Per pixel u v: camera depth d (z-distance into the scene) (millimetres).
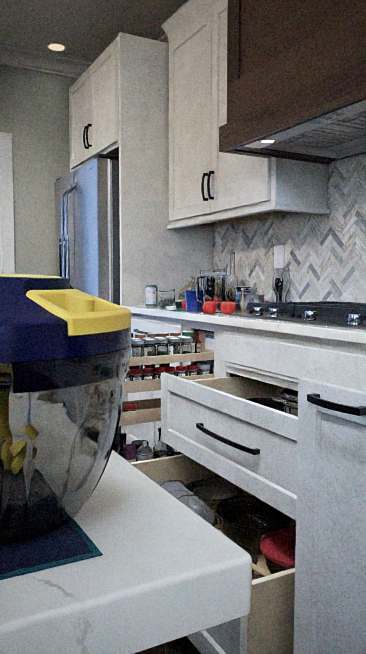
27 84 4112
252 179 2514
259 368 1982
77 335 266
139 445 2287
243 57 2139
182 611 261
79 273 3457
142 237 3213
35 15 3495
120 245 3164
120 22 3586
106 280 3175
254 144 2176
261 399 2164
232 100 2203
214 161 2782
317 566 1144
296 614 1196
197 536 301
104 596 244
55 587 250
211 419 1792
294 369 1809
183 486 2005
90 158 3601
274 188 2393
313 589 1148
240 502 2153
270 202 2422
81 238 3396
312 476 1134
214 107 2764
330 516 1104
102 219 3138
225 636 1268
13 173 4110
